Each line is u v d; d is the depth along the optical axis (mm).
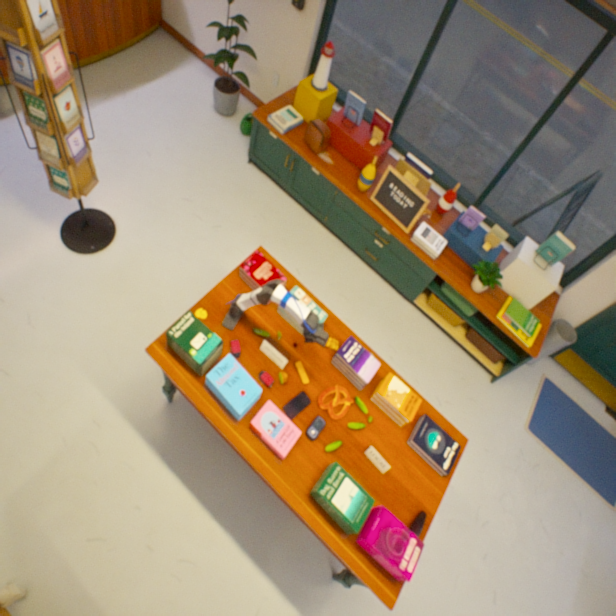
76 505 2232
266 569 2317
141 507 2307
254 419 1894
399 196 3042
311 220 3686
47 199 3105
